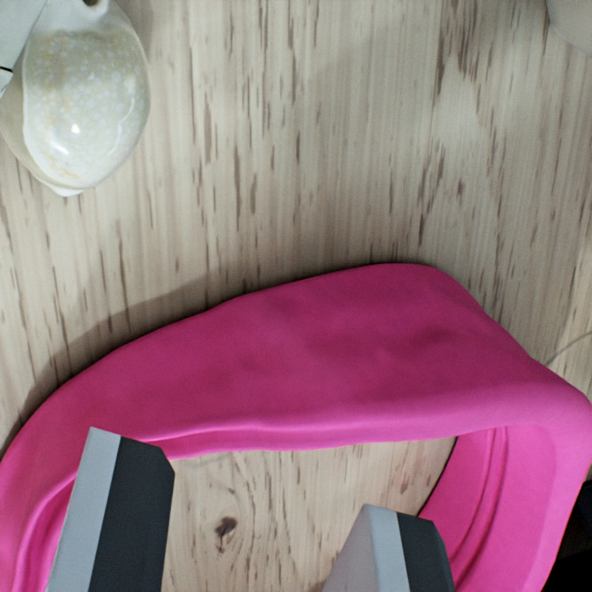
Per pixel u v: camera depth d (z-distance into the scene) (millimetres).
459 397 242
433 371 246
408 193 267
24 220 215
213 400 234
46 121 185
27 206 214
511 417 253
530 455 308
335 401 235
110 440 109
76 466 224
